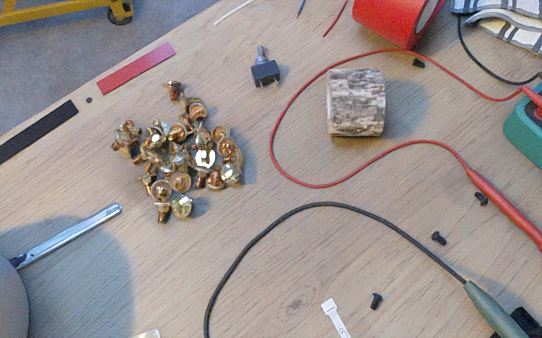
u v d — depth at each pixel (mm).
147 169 460
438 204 454
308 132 492
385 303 413
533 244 435
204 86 520
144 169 460
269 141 485
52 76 1621
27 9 1567
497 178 466
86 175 473
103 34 1703
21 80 1615
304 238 441
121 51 1667
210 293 419
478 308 377
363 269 427
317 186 461
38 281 426
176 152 454
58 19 1738
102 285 423
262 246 438
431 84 517
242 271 427
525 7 528
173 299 417
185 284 423
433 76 522
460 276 395
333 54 538
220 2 576
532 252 432
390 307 412
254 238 437
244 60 535
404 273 425
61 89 1596
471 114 499
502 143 483
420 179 466
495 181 464
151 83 522
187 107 508
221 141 462
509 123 472
